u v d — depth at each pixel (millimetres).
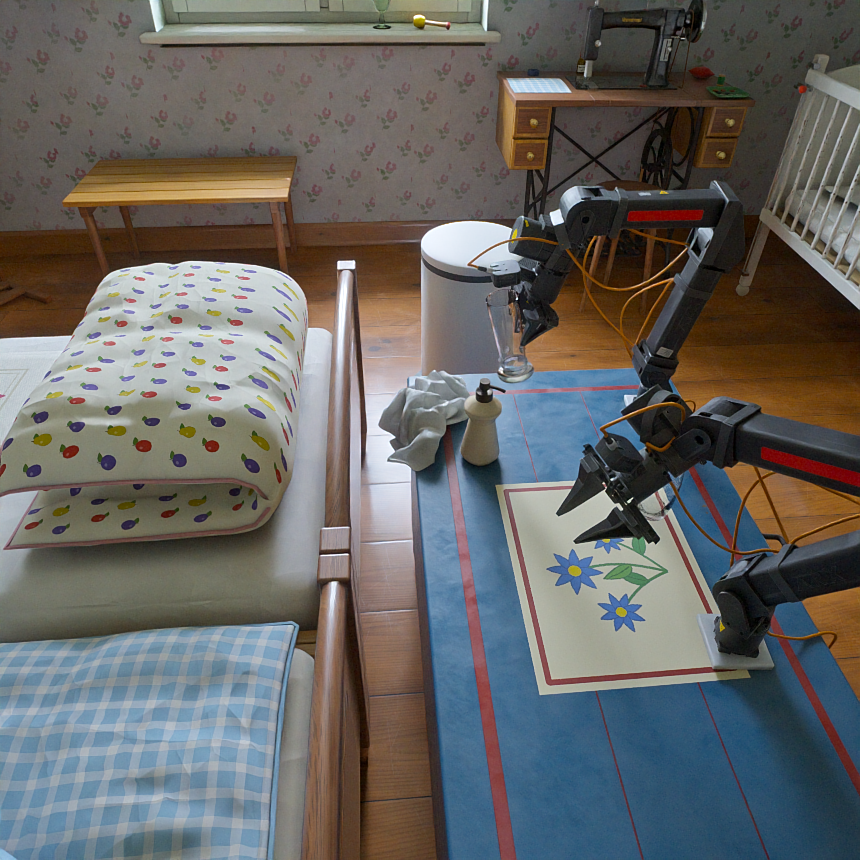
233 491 1152
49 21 2495
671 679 913
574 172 2980
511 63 2737
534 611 994
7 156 2795
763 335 2627
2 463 1042
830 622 1624
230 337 1216
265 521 1123
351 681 1027
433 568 1055
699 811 784
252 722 867
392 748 1378
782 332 2647
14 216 2963
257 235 3110
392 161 2957
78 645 944
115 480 1052
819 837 763
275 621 1128
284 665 950
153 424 1057
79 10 2481
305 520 1222
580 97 2440
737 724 866
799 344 2582
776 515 856
